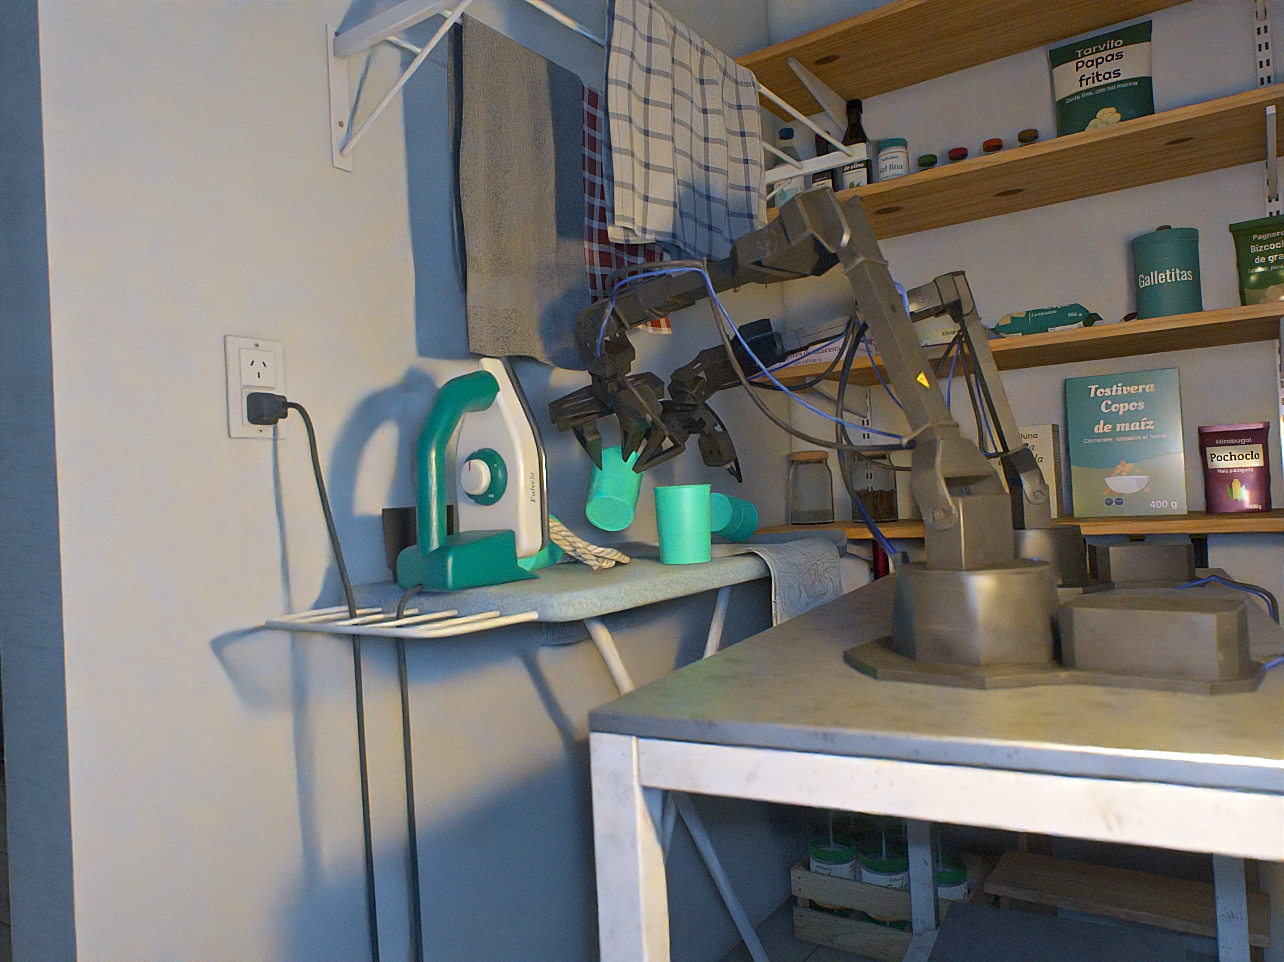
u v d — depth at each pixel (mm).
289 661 1107
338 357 1189
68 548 911
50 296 910
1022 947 1256
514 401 1050
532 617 888
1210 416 1793
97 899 916
